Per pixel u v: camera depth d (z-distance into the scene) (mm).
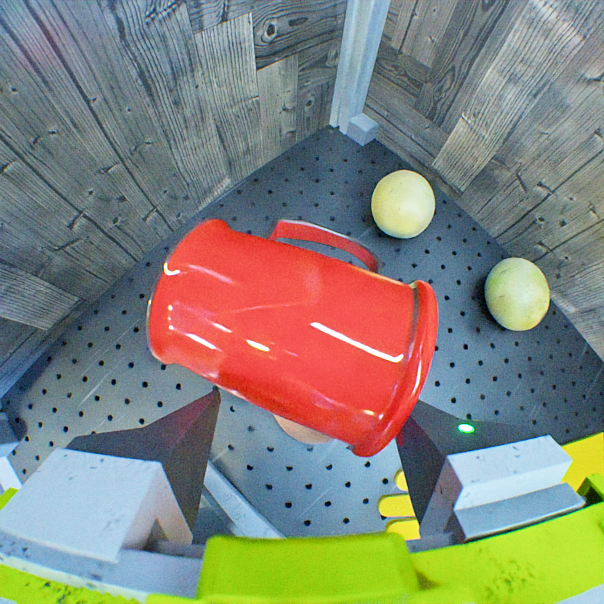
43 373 247
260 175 323
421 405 105
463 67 201
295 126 309
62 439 230
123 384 250
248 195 314
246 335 107
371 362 101
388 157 340
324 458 241
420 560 51
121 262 266
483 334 279
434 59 214
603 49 116
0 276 163
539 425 253
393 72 255
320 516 225
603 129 149
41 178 145
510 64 170
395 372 100
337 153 338
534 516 54
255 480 233
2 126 106
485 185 275
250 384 113
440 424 87
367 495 232
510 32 152
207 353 114
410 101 269
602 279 224
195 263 115
